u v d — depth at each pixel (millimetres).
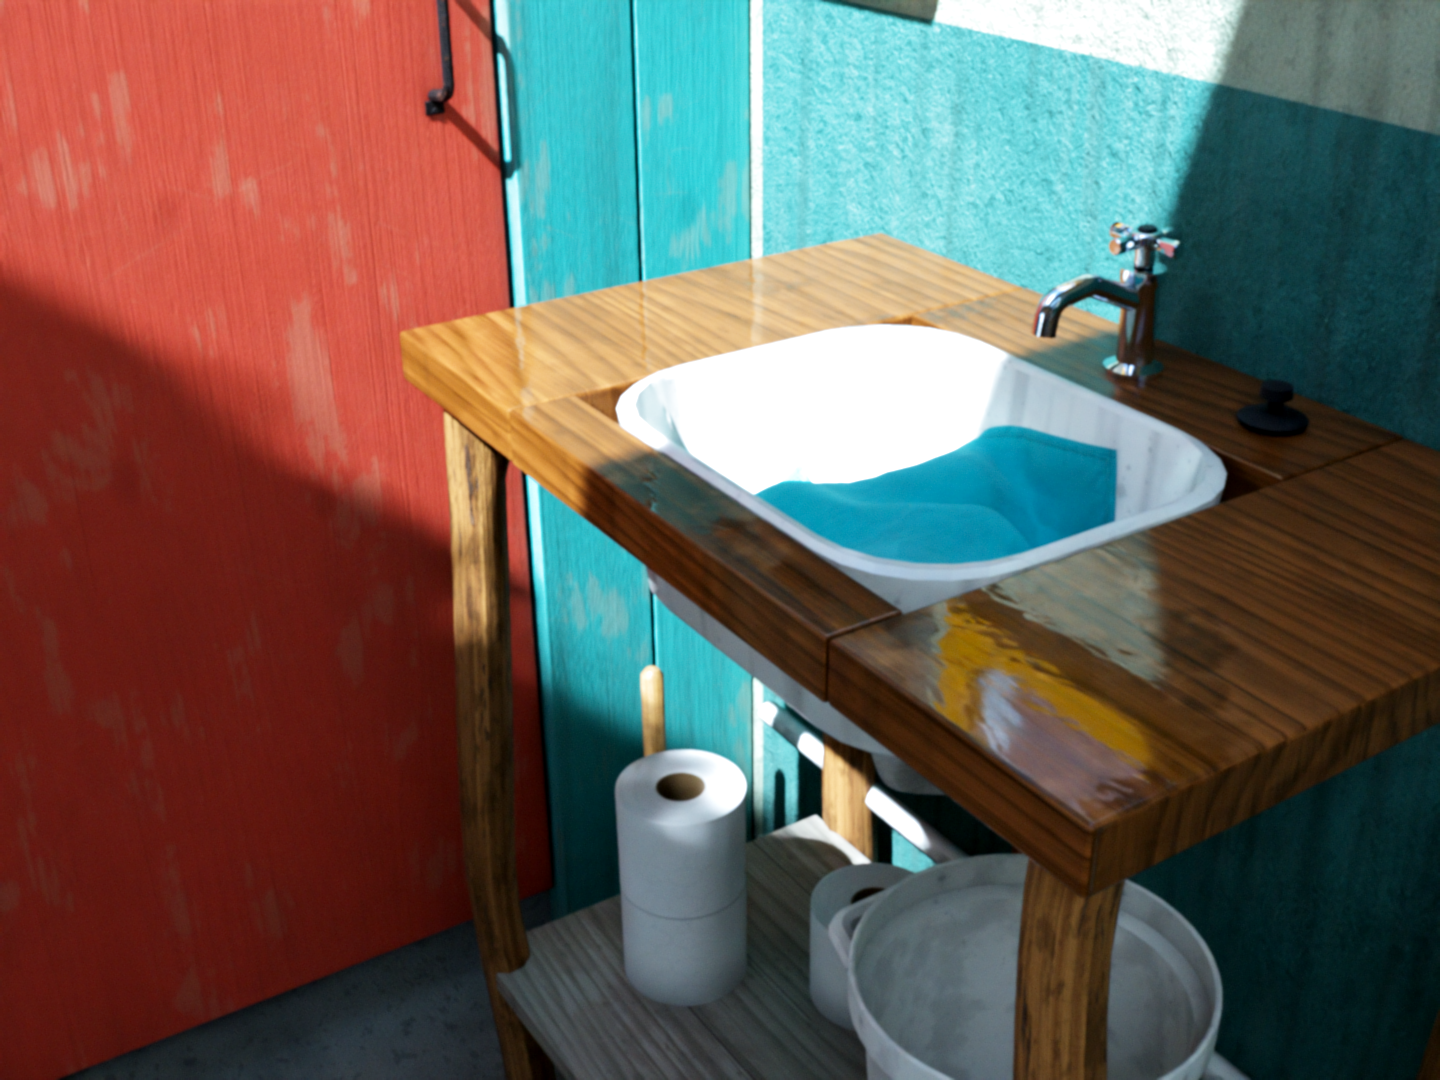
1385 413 1052
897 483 1138
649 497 972
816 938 1403
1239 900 1283
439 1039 1767
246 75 1328
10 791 1451
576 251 1539
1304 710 759
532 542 1660
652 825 1355
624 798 1384
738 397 1179
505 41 1424
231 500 1463
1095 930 750
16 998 1532
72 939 1542
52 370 1333
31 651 1413
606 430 1062
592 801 1812
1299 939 1237
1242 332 1136
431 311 1501
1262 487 1002
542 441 1060
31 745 1446
